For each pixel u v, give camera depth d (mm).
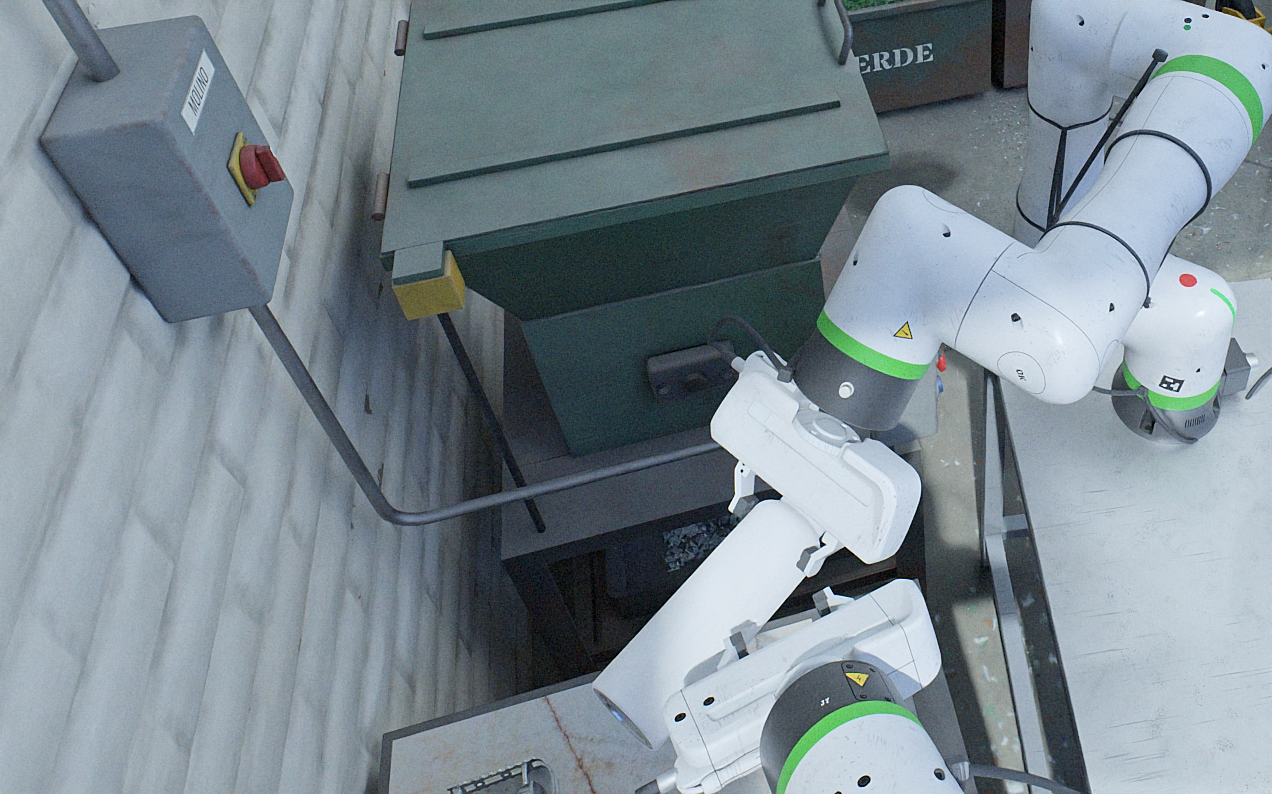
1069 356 875
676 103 1439
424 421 1692
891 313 917
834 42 1539
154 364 972
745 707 788
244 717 995
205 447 1033
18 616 744
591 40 1541
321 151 1485
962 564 2186
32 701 731
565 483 1397
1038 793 1758
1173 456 1540
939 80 3150
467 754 1210
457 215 1287
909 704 1230
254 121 1047
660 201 1315
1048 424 1579
